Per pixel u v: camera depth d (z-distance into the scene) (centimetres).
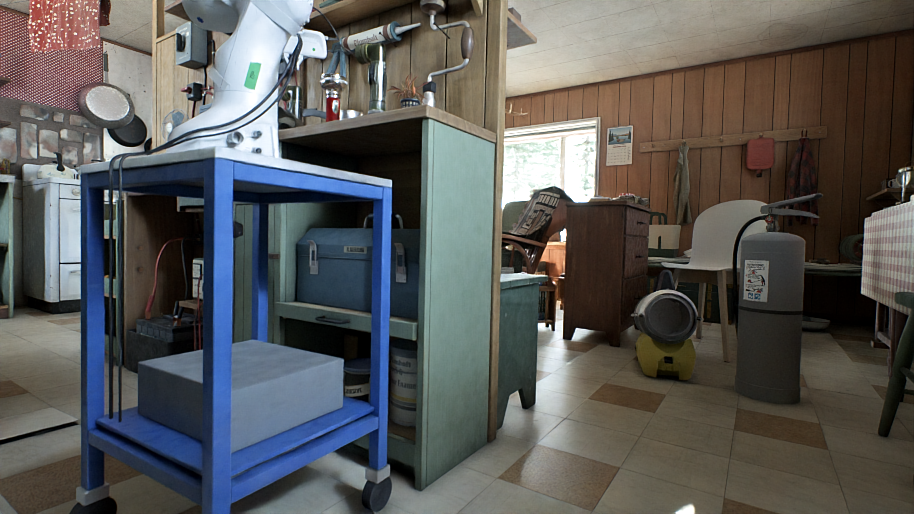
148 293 196.0
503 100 126.8
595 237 255.9
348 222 150.4
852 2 291.0
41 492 98.7
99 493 85.0
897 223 163.7
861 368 217.8
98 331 84.3
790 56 362.5
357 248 119.1
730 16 312.4
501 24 124.3
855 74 341.1
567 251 265.0
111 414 71.8
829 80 349.5
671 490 105.6
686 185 395.5
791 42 349.8
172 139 77.9
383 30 139.9
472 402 119.9
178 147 76.6
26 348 217.8
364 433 89.8
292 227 132.5
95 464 84.6
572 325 263.9
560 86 461.0
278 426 79.7
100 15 249.1
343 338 150.5
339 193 81.9
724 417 151.3
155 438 77.2
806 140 351.8
